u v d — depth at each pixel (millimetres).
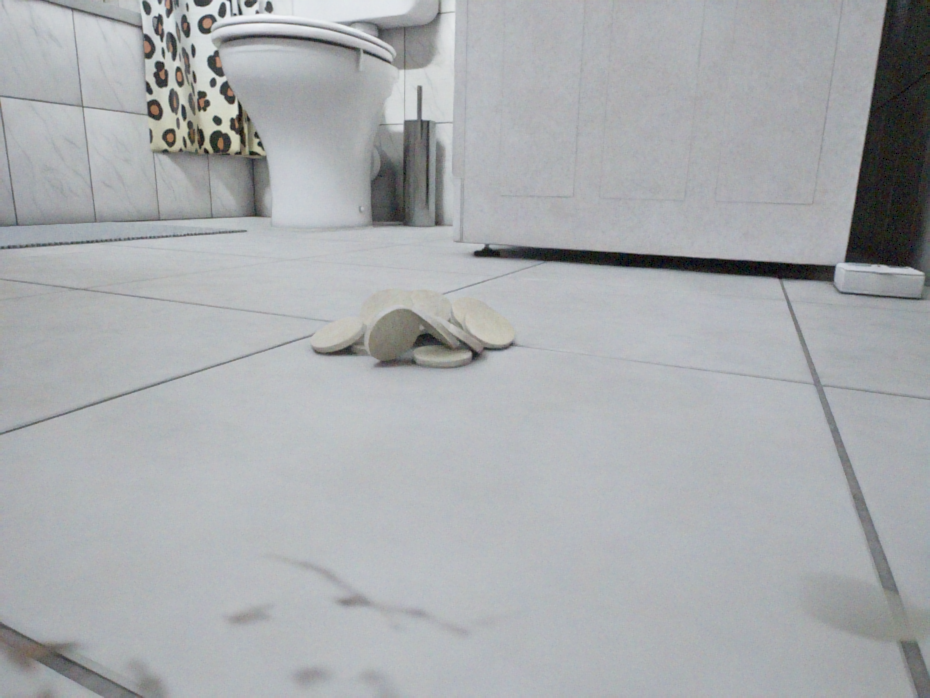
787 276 844
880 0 718
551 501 216
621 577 173
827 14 742
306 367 369
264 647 144
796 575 176
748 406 318
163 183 1840
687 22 807
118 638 145
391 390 331
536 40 893
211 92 1888
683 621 156
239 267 817
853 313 588
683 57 818
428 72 1814
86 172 1620
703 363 399
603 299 632
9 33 1408
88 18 1571
